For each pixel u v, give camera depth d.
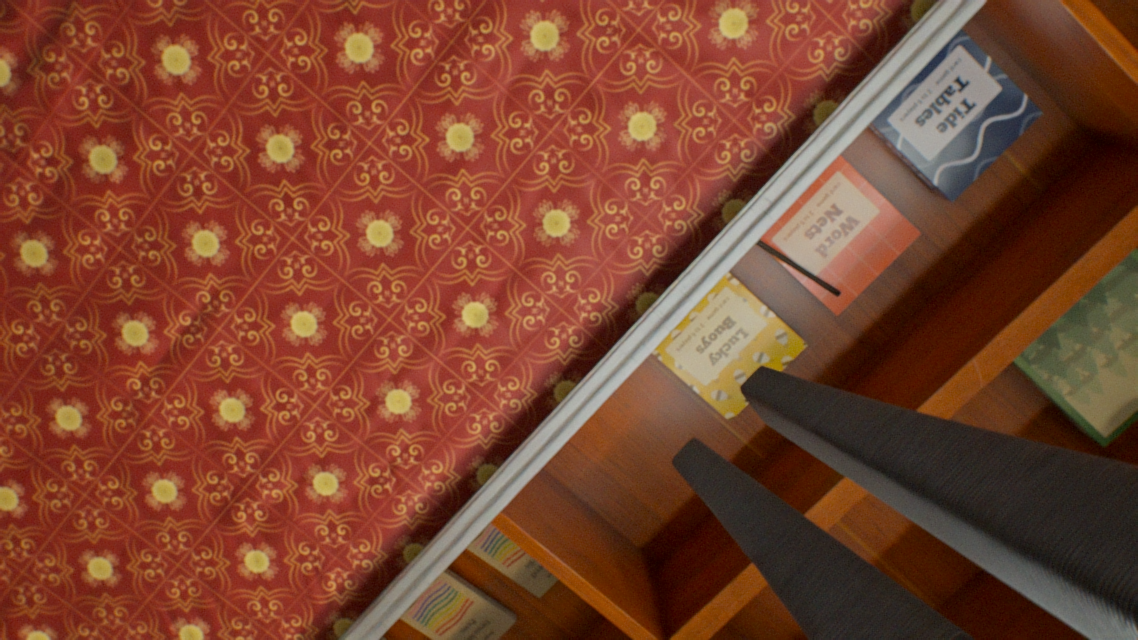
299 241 0.640
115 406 0.675
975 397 1.157
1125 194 0.934
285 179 0.629
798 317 1.138
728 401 1.124
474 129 0.618
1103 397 1.093
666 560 1.213
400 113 0.616
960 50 1.004
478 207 0.632
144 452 0.683
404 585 0.686
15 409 0.677
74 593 0.715
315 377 0.666
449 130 0.619
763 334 1.099
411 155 0.623
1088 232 0.941
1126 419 1.099
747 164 0.620
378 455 0.680
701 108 0.612
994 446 0.070
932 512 0.073
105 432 0.680
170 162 0.628
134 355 0.664
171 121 0.621
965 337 0.992
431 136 0.620
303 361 0.663
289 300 0.651
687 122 0.614
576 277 0.643
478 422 0.672
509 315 0.651
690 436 1.186
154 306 0.654
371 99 0.615
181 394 0.671
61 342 0.663
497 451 0.677
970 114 1.021
